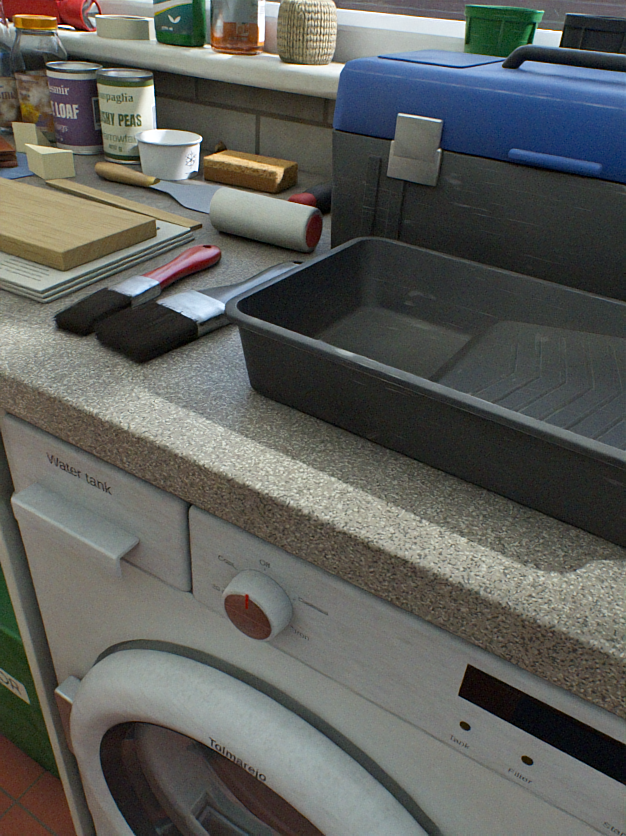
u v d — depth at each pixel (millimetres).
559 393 398
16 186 698
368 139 570
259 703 517
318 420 422
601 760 368
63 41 992
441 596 326
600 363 430
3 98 989
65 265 562
